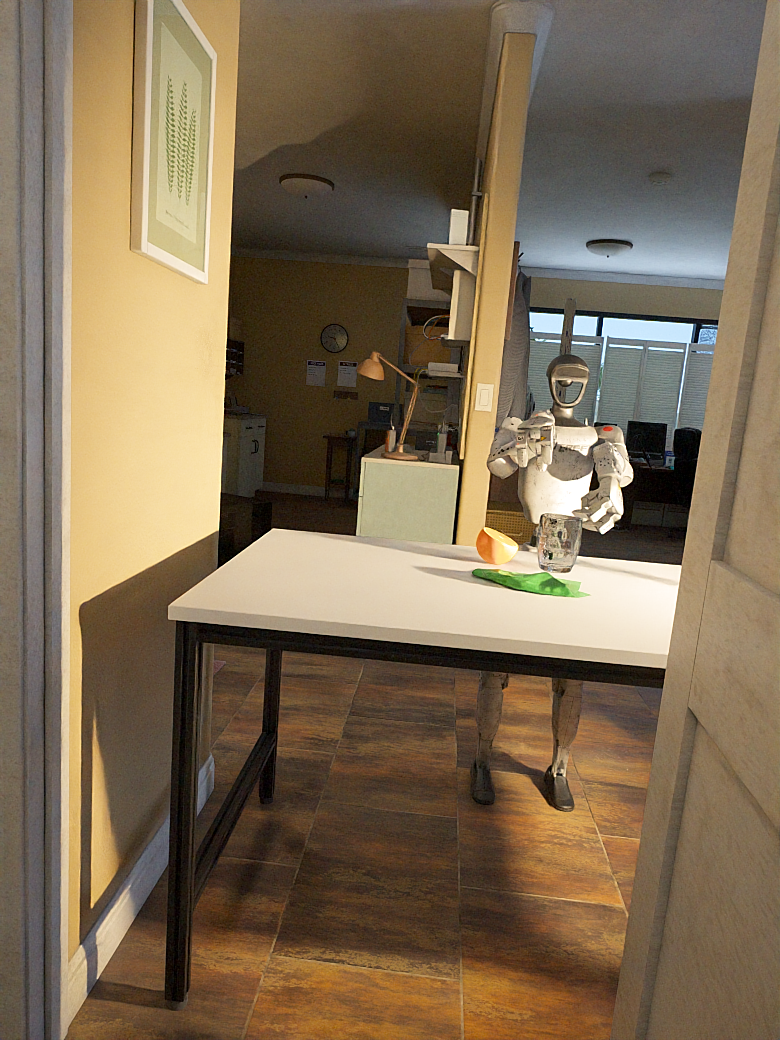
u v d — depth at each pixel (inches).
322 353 324.30
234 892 66.56
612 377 314.01
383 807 82.45
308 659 126.68
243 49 132.57
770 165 30.59
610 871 74.13
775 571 27.54
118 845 58.89
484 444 122.90
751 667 27.56
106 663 53.56
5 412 38.58
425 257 306.98
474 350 121.17
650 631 50.76
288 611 48.60
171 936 52.43
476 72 134.21
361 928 63.32
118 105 47.64
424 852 74.78
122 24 47.18
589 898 69.70
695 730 34.54
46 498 41.52
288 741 96.26
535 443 70.38
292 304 321.86
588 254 276.51
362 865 71.89
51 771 44.35
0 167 36.50
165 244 55.53
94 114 44.74
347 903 66.31
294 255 317.34
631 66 127.19
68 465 43.89
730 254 34.55
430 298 198.96
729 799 29.75
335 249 305.49
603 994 58.22
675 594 62.42
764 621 26.81
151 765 64.61
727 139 155.87
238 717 102.11
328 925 63.36
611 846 78.48
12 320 37.81
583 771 94.59
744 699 27.91
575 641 47.14
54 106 38.16
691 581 35.57
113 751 56.23
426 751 96.58
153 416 57.97
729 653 29.86
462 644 46.94
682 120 148.01
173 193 56.06
